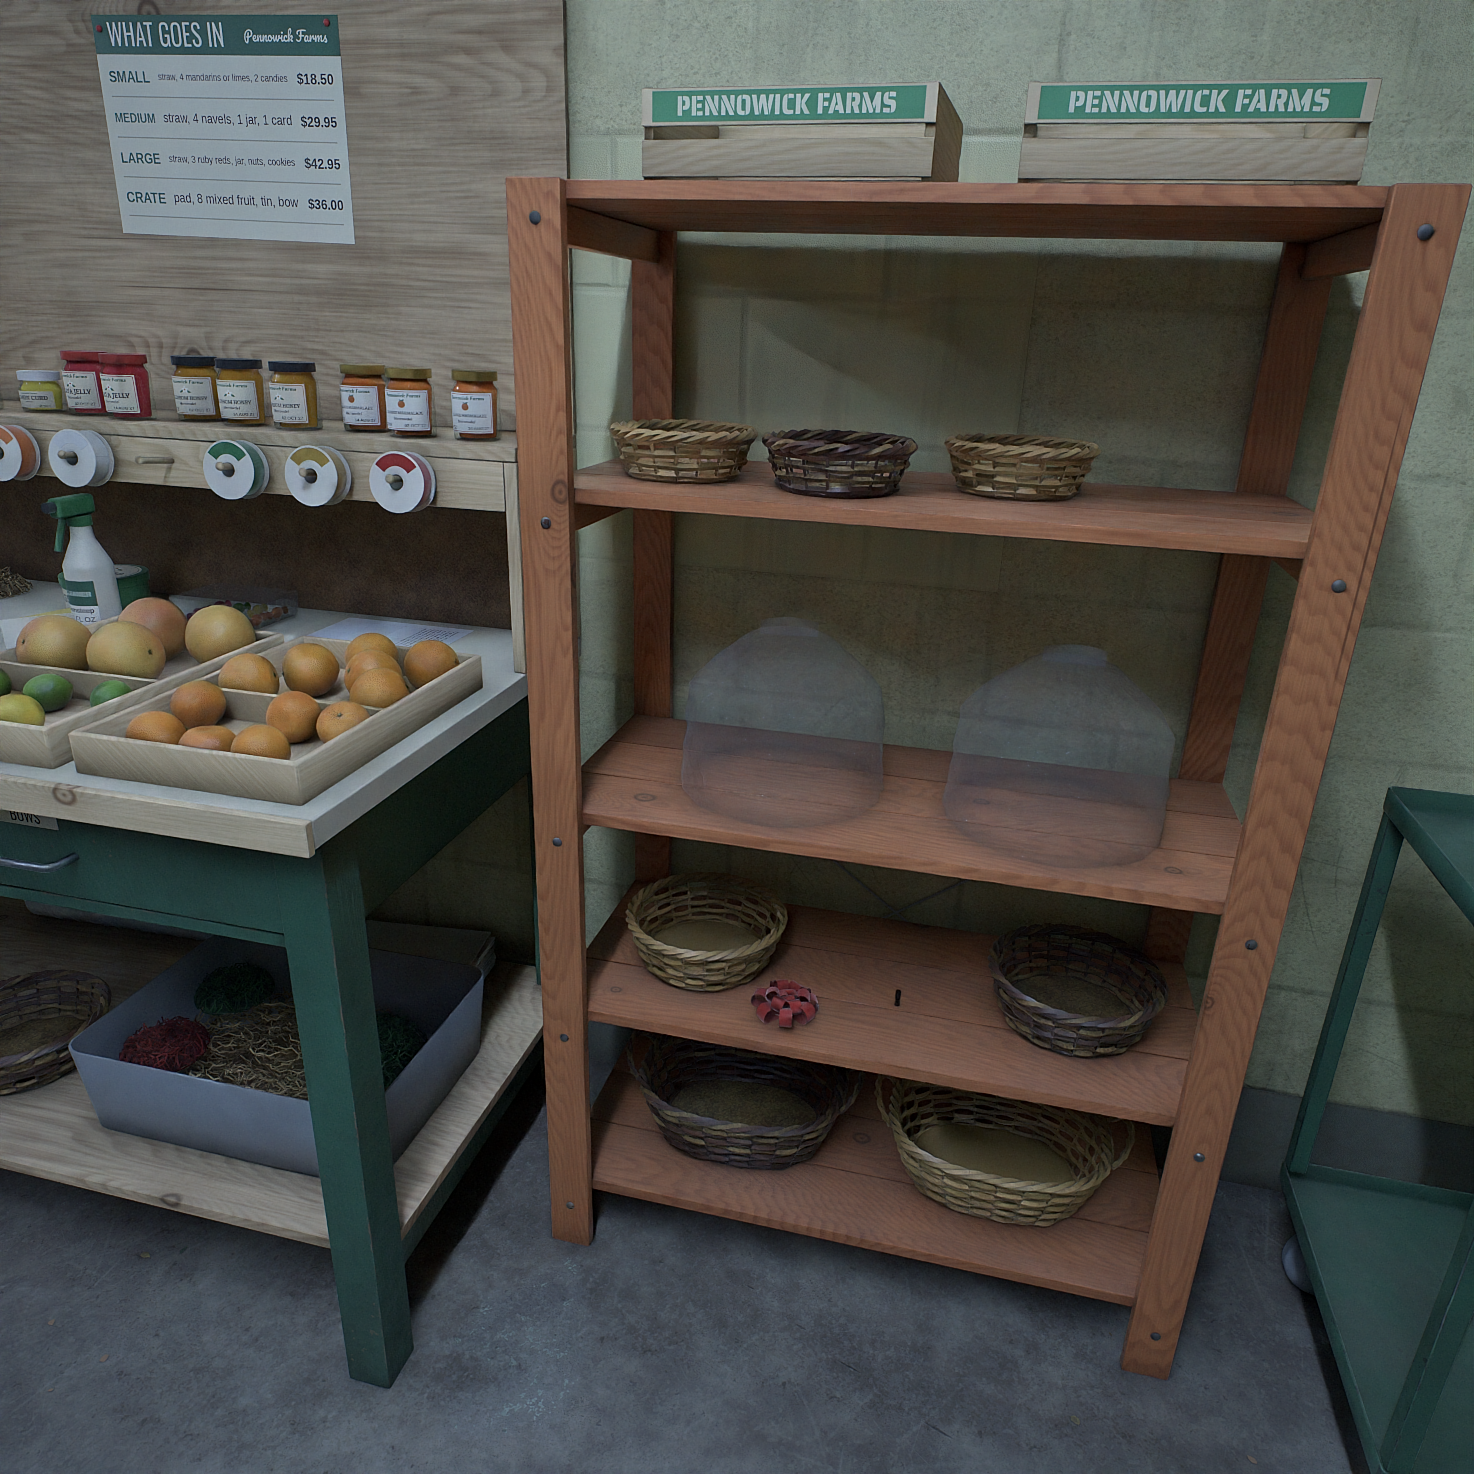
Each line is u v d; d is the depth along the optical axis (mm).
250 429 1545
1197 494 1392
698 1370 1473
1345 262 1149
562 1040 1523
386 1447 1358
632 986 1579
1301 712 1124
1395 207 951
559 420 1204
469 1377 1452
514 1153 1844
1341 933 1639
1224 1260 1682
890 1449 1379
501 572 1749
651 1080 1752
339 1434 1372
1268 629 1508
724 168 1125
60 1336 1488
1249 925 1220
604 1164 1668
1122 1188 1659
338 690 1450
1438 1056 1671
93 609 1608
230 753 1122
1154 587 1525
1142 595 1533
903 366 1500
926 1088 1863
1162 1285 1427
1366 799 1559
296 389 1522
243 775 1123
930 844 1352
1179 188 1002
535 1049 1840
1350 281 1339
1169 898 1253
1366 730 1525
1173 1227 1390
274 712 1240
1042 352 1452
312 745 1264
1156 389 1435
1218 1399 1460
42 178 1693
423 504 1487
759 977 1613
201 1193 1459
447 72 1492
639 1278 1612
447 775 1427
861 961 1664
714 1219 1724
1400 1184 1595
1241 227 1170
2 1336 1485
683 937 1697
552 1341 1507
